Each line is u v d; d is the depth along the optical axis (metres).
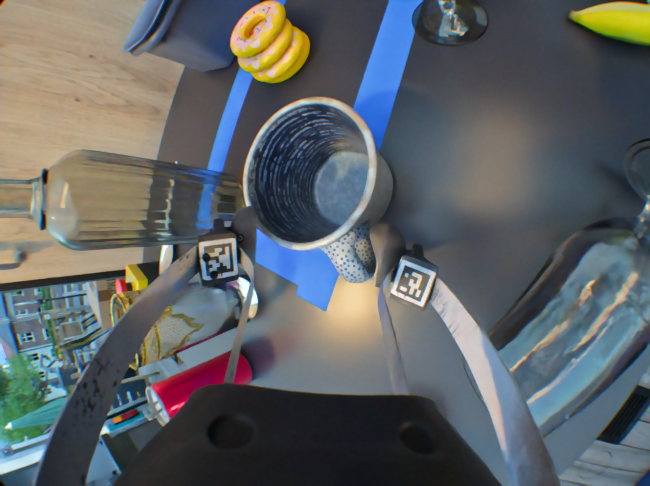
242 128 0.283
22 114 0.212
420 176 0.190
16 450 0.518
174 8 0.172
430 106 0.181
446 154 0.179
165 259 0.378
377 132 0.204
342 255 0.139
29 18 0.127
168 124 0.384
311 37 0.230
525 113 0.144
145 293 0.060
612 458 0.398
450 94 0.171
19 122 0.213
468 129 0.168
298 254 0.250
